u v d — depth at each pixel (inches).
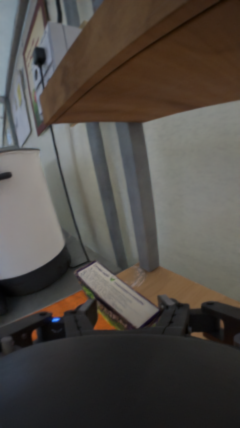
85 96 3.77
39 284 17.53
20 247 15.41
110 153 20.62
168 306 4.14
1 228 13.95
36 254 16.77
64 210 45.96
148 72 2.79
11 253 14.95
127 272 12.55
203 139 11.10
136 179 9.40
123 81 3.16
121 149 9.31
